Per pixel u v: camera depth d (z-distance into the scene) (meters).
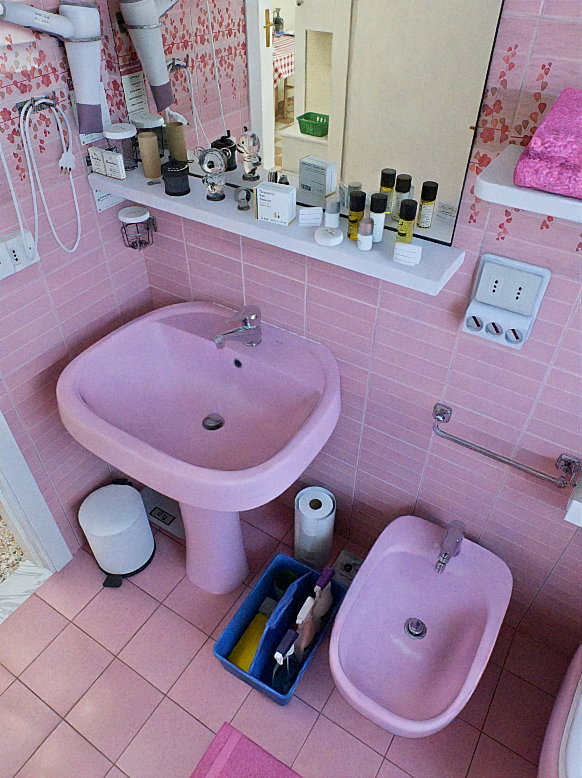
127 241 1.615
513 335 1.129
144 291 1.754
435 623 1.497
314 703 1.585
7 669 1.650
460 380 1.308
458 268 1.147
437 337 1.274
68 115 1.310
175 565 1.906
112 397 1.491
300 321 1.486
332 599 1.701
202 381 1.583
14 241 1.276
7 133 1.203
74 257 1.475
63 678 1.631
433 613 1.513
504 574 1.463
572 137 0.729
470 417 1.357
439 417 1.380
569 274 1.031
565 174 0.757
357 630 1.456
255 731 1.531
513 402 1.262
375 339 1.379
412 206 1.047
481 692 1.610
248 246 1.433
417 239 1.144
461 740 1.518
